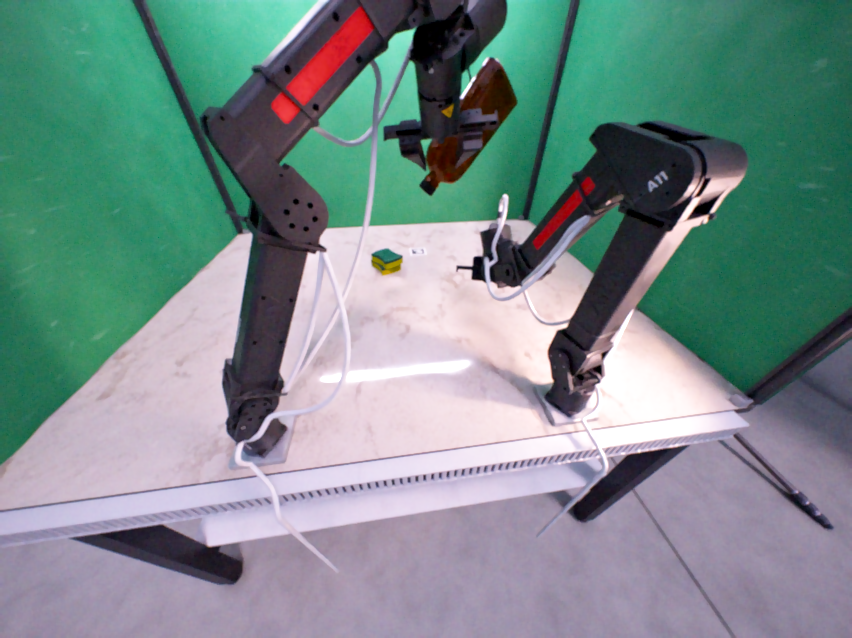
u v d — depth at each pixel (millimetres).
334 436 456
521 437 454
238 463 376
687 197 245
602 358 424
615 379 549
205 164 969
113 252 619
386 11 242
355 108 947
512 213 1265
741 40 481
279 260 294
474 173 1131
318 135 983
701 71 544
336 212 1159
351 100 932
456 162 468
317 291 326
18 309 455
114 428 467
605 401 509
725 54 505
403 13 251
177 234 816
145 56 753
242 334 326
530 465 454
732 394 520
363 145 1019
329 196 1116
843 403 1352
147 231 711
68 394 512
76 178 560
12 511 375
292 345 625
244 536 760
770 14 444
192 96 872
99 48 629
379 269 891
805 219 426
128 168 672
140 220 693
